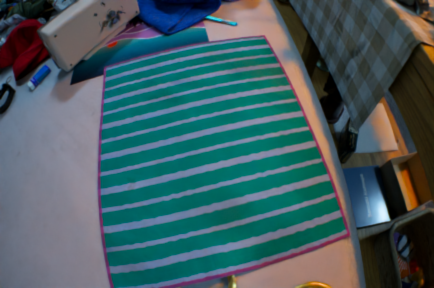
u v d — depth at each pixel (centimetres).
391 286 46.2
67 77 41.4
